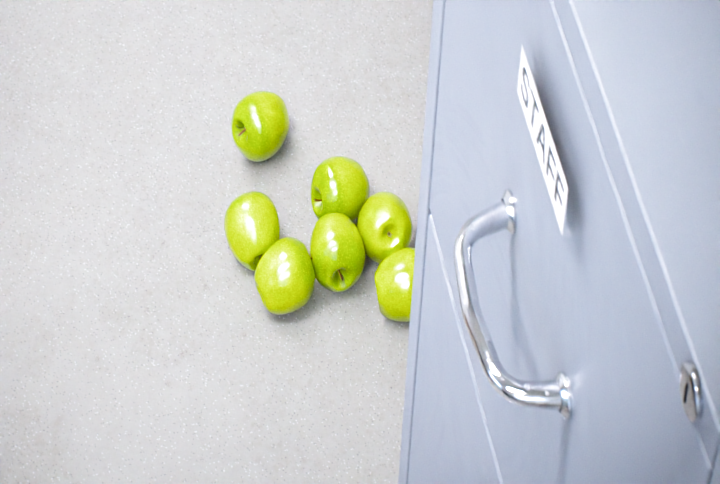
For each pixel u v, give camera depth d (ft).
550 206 3.574
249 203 8.610
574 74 3.350
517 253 3.835
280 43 9.518
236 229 8.600
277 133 8.953
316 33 9.559
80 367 8.421
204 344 8.498
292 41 9.526
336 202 8.695
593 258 3.348
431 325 4.678
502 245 3.942
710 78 3.230
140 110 9.261
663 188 3.095
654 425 3.121
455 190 4.292
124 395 8.342
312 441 8.222
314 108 9.281
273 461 8.164
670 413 3.039
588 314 3.411
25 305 8.605
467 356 4.357
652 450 3.144
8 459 8.154
